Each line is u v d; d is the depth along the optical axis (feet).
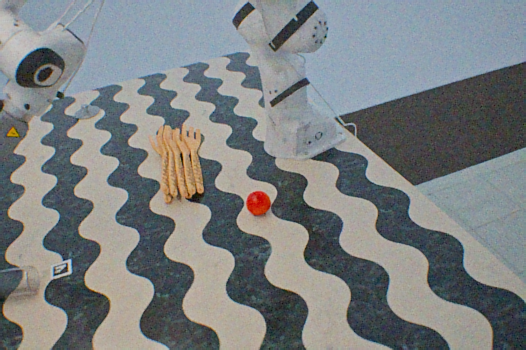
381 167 3.762
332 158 3.941
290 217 3.404
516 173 8.139
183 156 4.067
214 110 4.886
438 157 8.795
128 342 2.706
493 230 7.132
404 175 8.479
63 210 3.792
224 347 2.607
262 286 2.920
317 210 3.432
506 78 10.963
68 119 5.099
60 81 3.011
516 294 2.653
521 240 6.898
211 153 4.224
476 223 7.294
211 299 2.885
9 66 2.612
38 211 3.820
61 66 2.831
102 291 3.043
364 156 3.911
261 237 3.271
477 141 9.062
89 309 2.935
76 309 2.946
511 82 10.783
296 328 2.651
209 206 3.615
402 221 3.241
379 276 2.880
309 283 2.897
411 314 2.639
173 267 3.140
